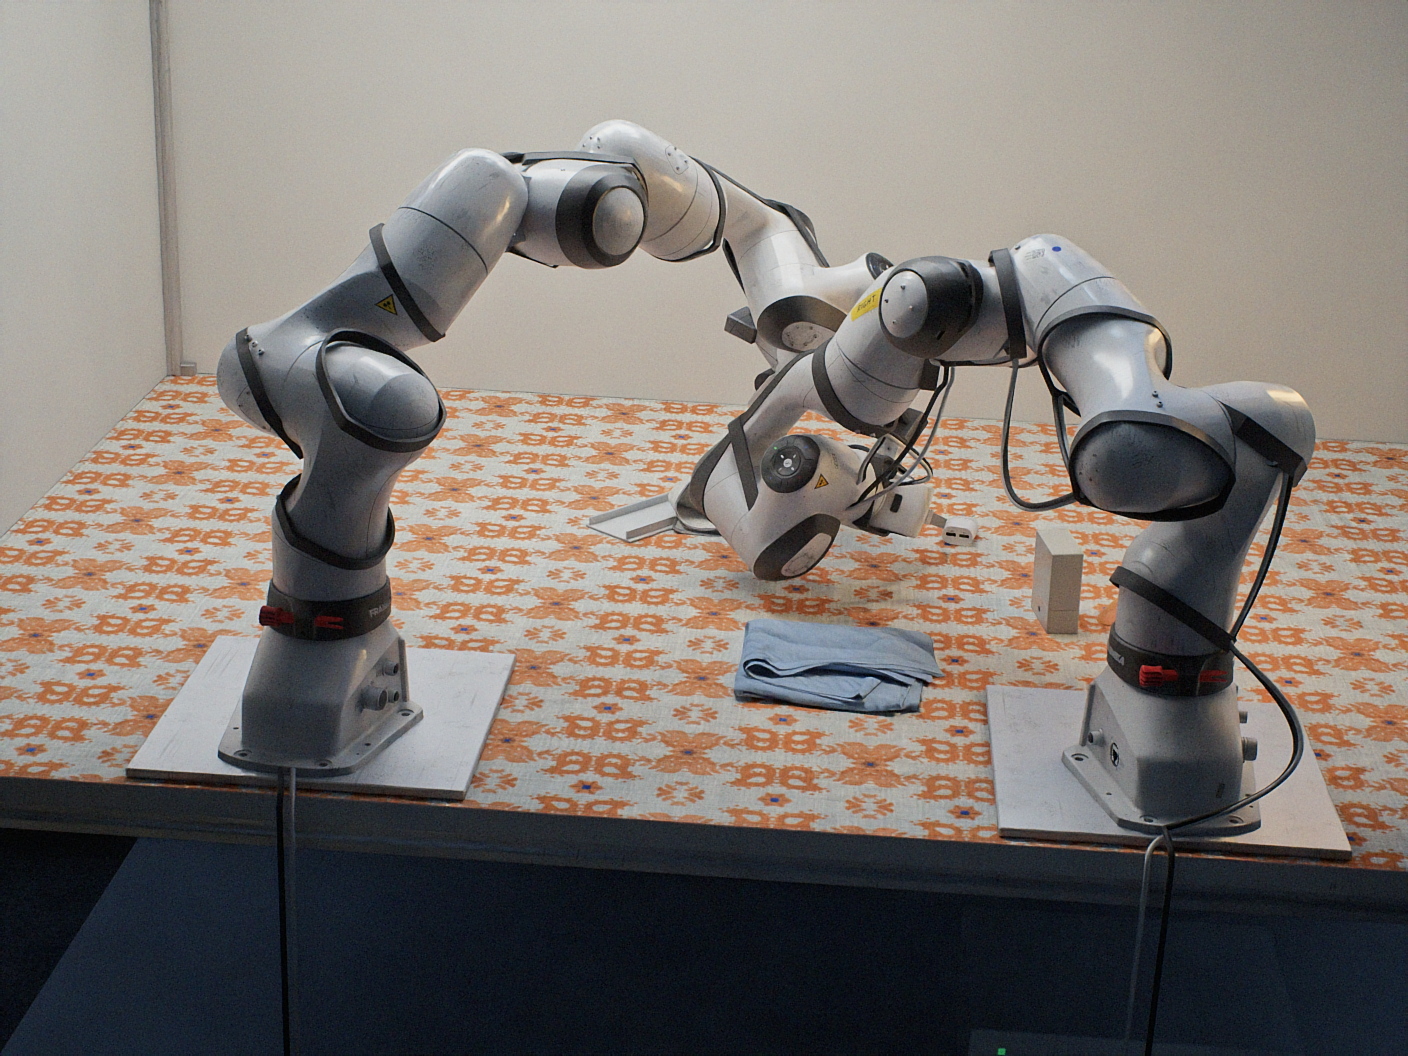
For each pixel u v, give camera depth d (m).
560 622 2.585
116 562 2.701
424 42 3.212
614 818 2.157
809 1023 2.969
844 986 3.055
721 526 2.644
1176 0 3.119
